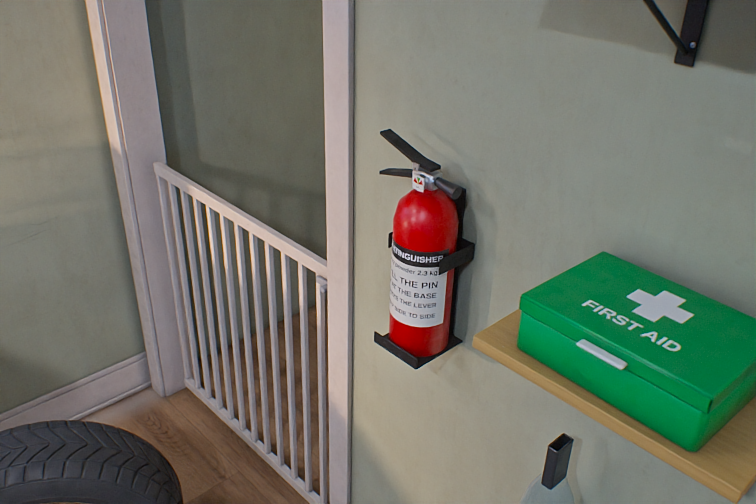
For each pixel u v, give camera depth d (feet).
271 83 8.401
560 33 3.153
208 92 7.866
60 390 7.970
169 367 8.460
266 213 9.102
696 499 3.448
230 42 7.824
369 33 4.022
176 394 8.652
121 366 8.422
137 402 8.510
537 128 3.402
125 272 8.005
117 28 6.519
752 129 2.701
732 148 2.778
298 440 8.049
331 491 6.130
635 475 3.677
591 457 3.858
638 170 3.096
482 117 3.624
